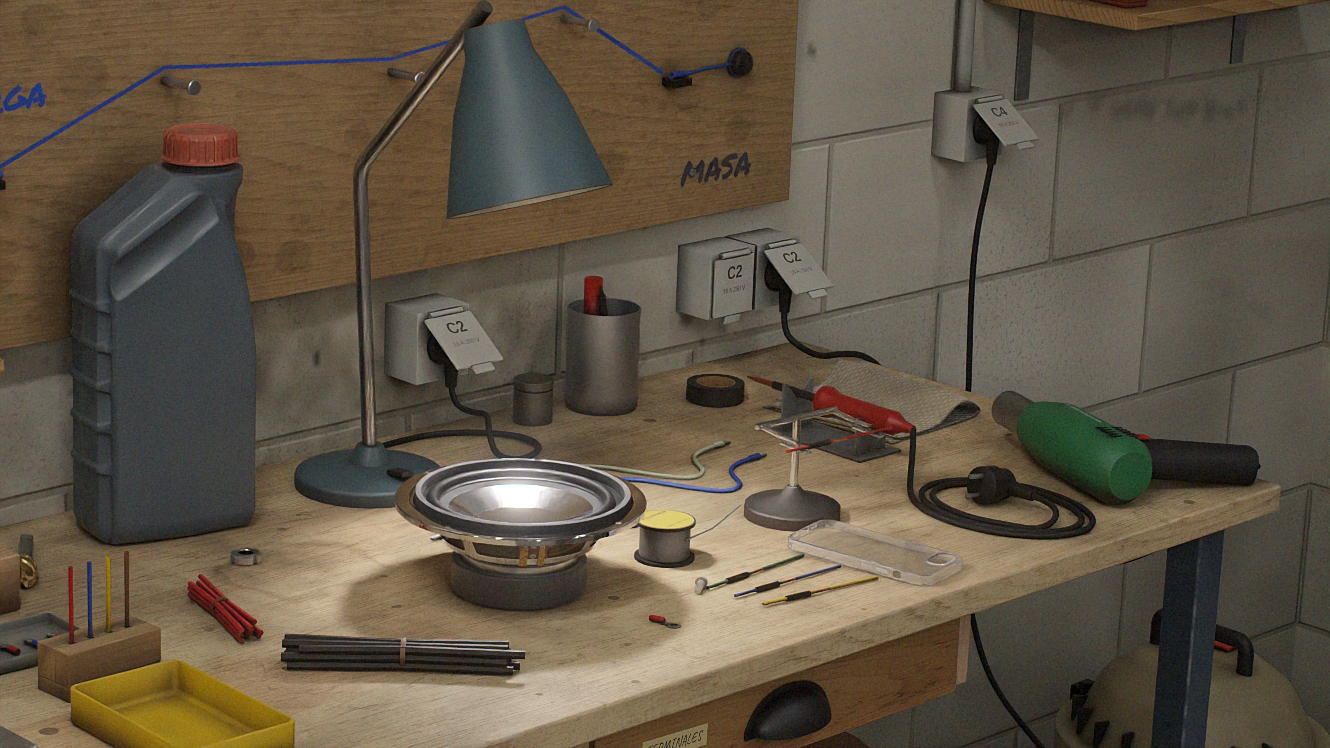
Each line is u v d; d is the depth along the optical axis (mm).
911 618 2780
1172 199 4024
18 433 2878
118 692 2479
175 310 2805
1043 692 4068
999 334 3840
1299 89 4165
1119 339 4012
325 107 3009
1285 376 4293
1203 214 4078
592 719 2525
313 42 2982
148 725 2450
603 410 3275
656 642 2668
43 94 2786
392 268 3112
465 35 2790
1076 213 3892
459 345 3111
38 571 2776
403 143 3086
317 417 3120
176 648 2614
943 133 3656
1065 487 3109
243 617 2658
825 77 3522
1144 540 3000
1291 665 4467
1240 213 4134
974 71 3697
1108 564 2968
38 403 2885
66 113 2808
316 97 2999
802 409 3256
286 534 2893
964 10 3635
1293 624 4447
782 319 3462
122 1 2822
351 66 3020
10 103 2765
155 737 2364
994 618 3960
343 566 2817
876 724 3843
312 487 2985
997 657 3983
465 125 2768
